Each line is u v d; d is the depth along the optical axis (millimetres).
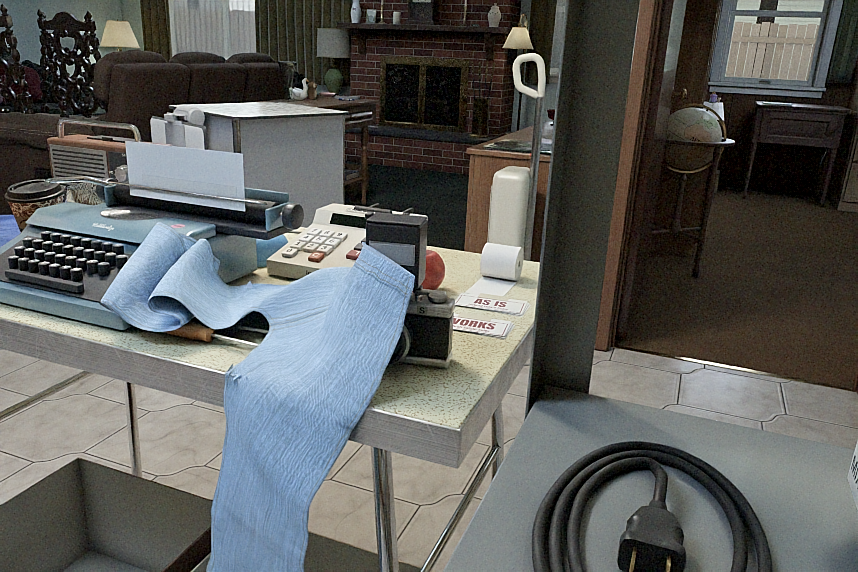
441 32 6512
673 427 387
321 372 741
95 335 851
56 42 4743
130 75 3691
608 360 2642
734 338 2904
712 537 299
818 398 2413
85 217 1011
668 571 257
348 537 1632
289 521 750
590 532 299
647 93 2454
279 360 785
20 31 7256
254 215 996
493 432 1275
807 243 4501
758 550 286
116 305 816
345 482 1837
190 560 1240
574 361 423
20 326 879
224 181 992
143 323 826
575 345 420
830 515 317
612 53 366
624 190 2515
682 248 4081
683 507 318
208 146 2267
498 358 836
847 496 332
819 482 342
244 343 818
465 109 6688
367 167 4982
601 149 382
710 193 3553
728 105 6243
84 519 1522
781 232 4765
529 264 1212
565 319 418
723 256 4118
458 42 6545
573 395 419
